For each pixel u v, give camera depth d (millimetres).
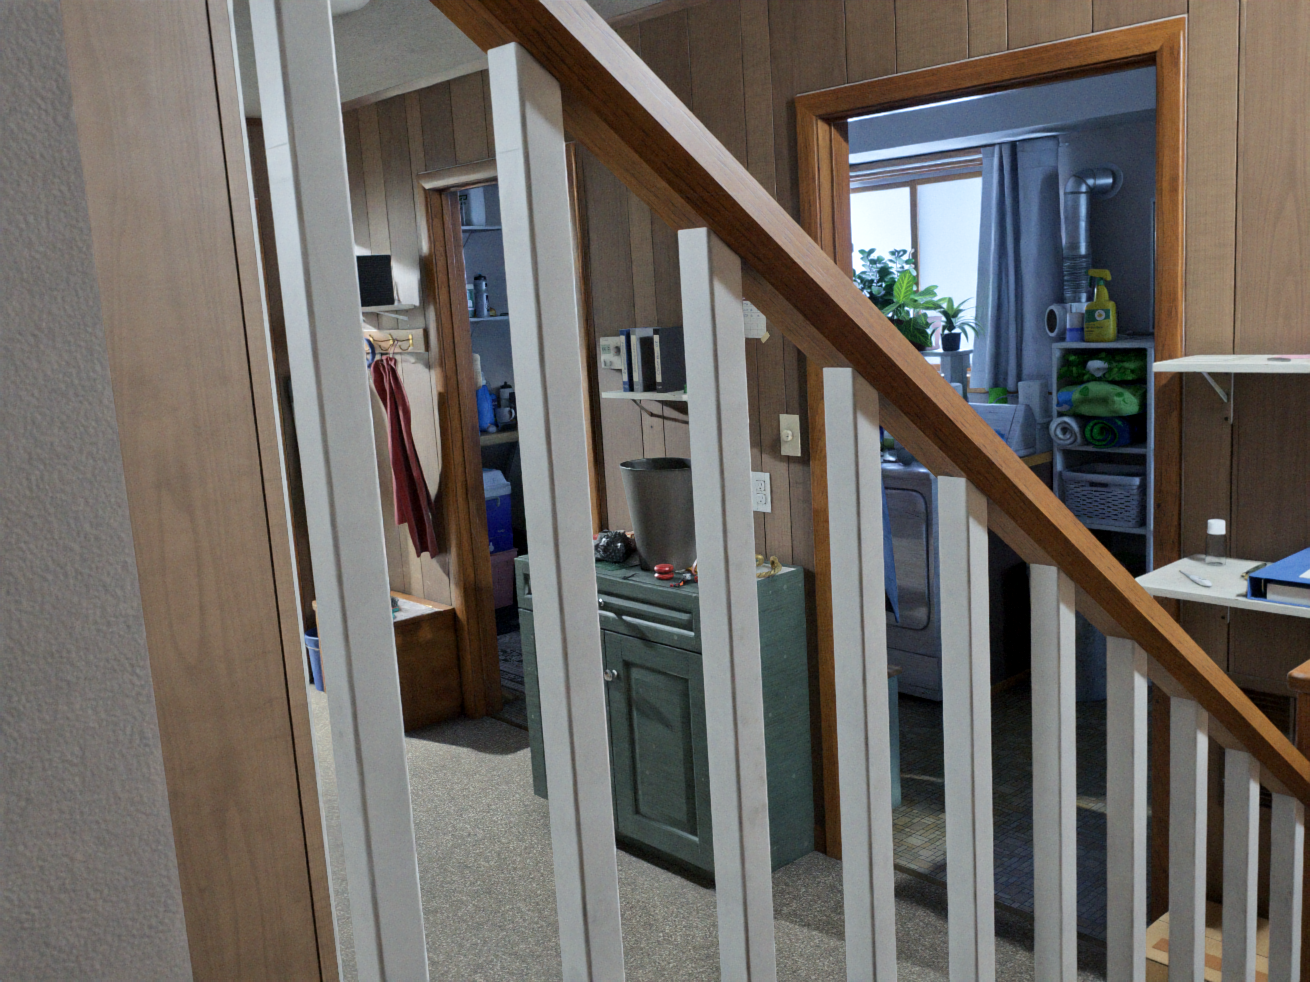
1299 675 1538
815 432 3341
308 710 1878
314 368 573
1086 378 4763
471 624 4852
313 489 593
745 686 788
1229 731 1291
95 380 422
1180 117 2488
